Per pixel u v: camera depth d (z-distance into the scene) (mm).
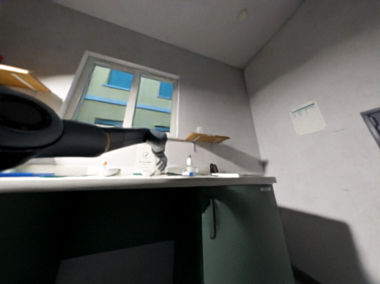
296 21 1214
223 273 455
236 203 566
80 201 730
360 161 757
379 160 695
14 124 123
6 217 375
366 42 783
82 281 670
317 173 945
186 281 573
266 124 1419
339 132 856
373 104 733
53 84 937
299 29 1179
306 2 1144
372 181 710
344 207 800
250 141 1470
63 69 998
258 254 524
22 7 1047
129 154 961
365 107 760
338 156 848
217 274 447
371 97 743
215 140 1185
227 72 1767
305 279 945
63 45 1063
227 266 467
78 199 730
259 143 1485
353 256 746
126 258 761
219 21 1314
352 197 773
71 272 667
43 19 1077
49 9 1128
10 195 380
